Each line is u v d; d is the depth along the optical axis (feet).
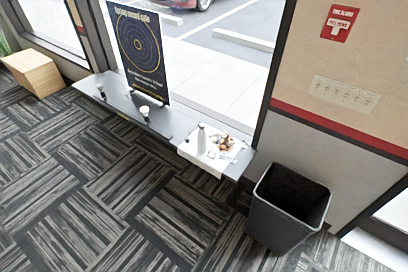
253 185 6.456
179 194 6.423
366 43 2.923
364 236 5.584
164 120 6.118
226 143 5.349
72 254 5.267
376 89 3.171
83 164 7.146
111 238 5.539
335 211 5.117
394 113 3.213
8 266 5.065
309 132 4.280
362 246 5.415
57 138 7.949
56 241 5.471
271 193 5.435
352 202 4.661
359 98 3.364
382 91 3.140
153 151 7.553
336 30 2.918
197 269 5.072
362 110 3.441
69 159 7.284
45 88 9.530
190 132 5.797
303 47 3.429
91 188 6.532
